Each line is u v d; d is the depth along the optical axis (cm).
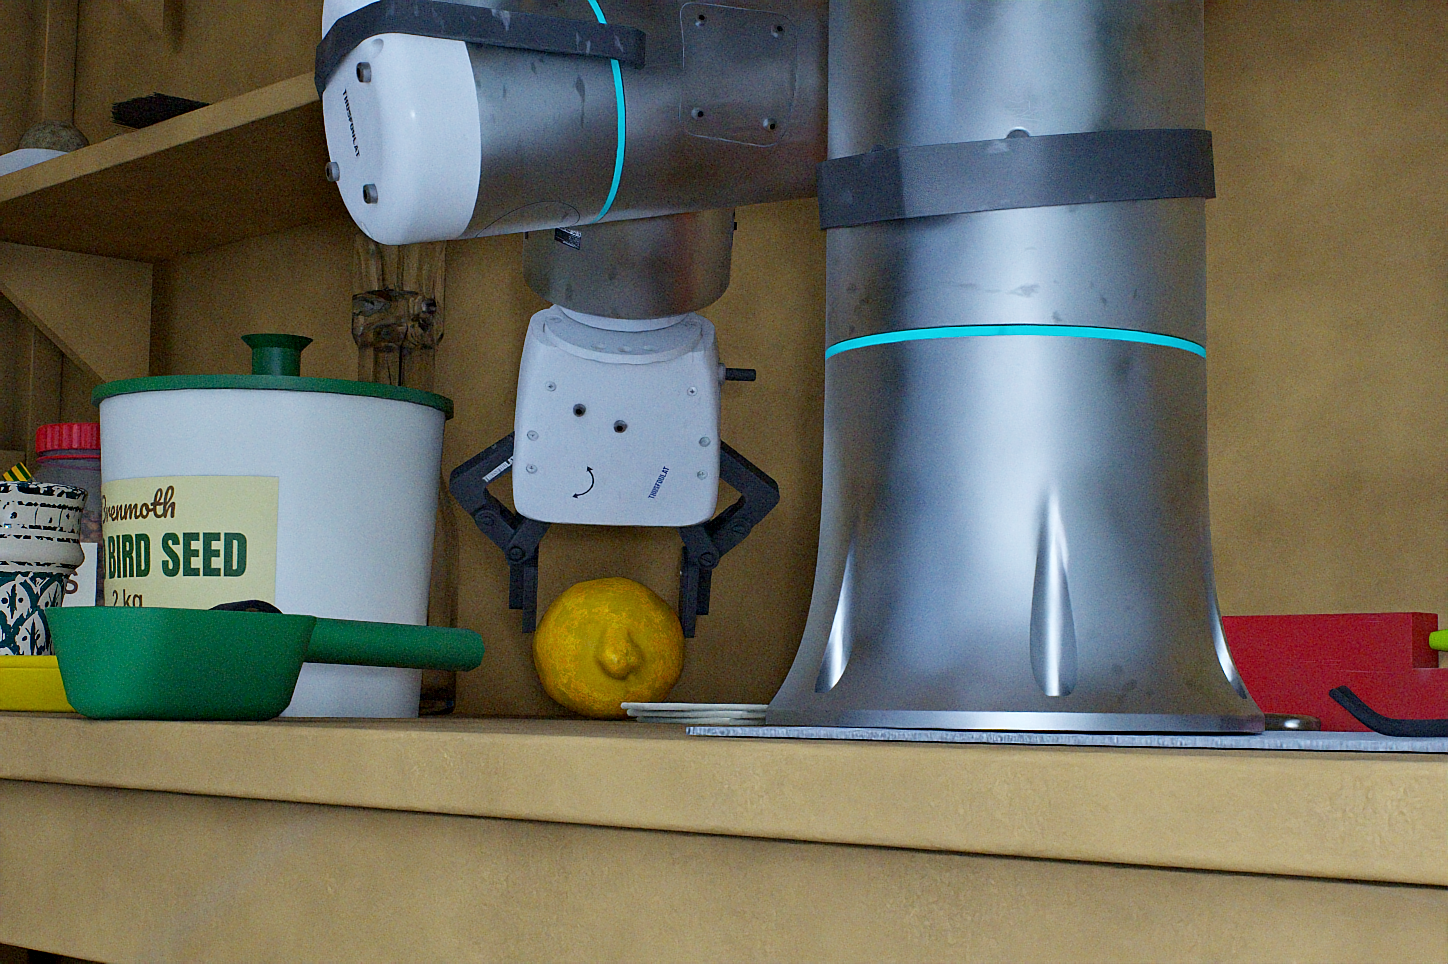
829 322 77.8
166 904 84.3
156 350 200.7
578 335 112.8
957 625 71.5
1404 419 112.9
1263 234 119.6
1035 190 72.5
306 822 78.1
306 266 184.4
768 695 143.4
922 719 70.4
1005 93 73.2
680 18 94.6
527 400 114.1
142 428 111.9
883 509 73.8
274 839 79.5
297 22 188.1
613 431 114.5
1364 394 114.6
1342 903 49.5
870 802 57.3
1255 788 49.3
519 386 115.5
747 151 96.3
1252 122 120.5
